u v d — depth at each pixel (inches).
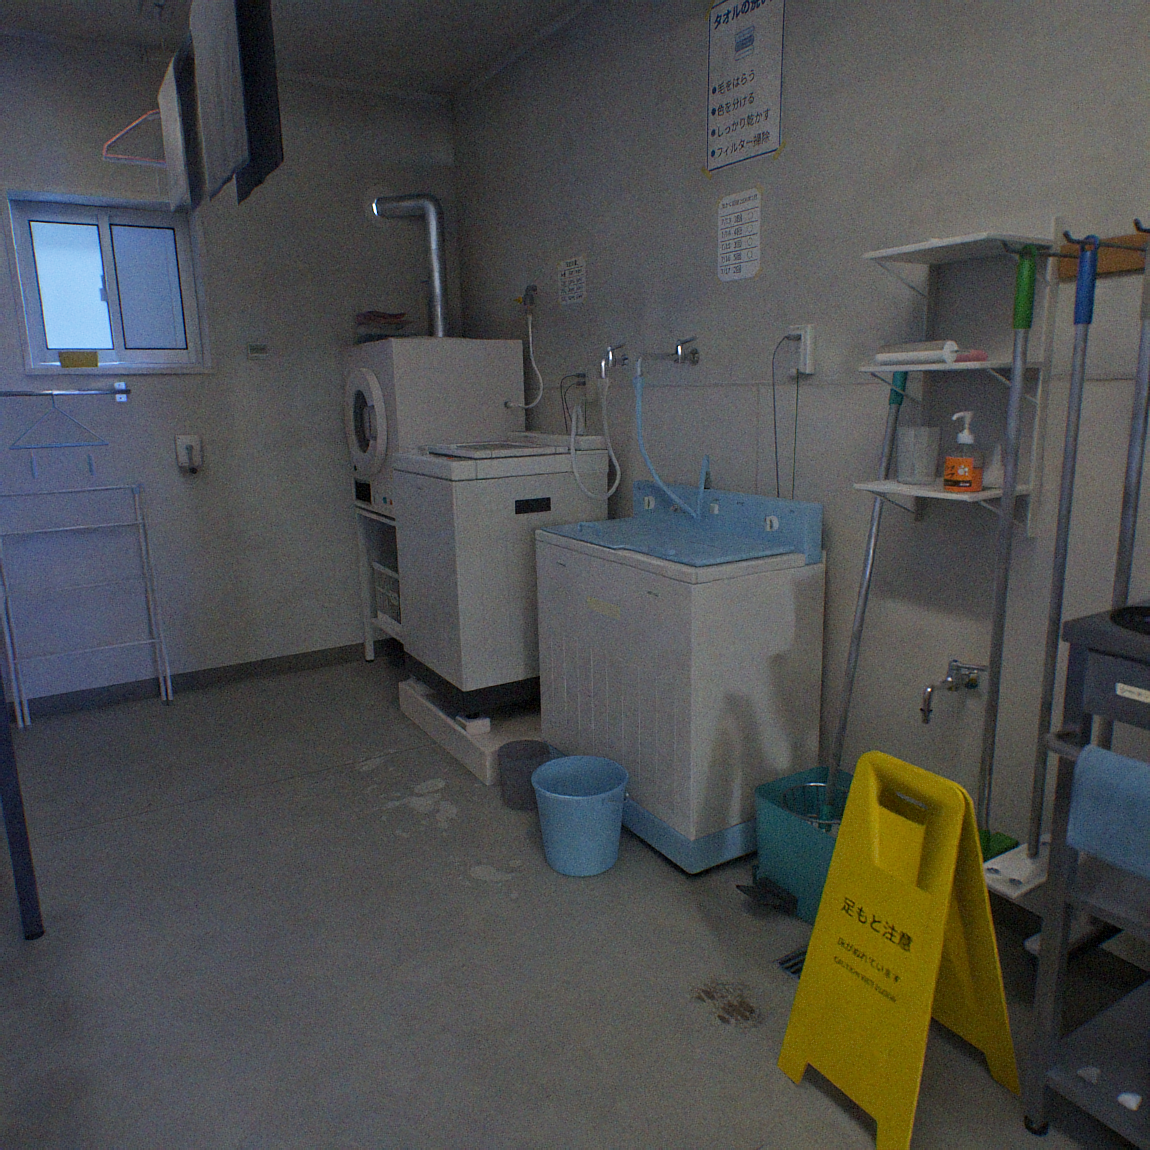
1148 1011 59.08
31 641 129.08
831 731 90.22
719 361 97.92
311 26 117.87
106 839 94.60
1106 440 63.14
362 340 140.36
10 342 121.77
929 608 78.00
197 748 118.45
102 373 127.71
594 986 69.75
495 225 139.82
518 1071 61.24
